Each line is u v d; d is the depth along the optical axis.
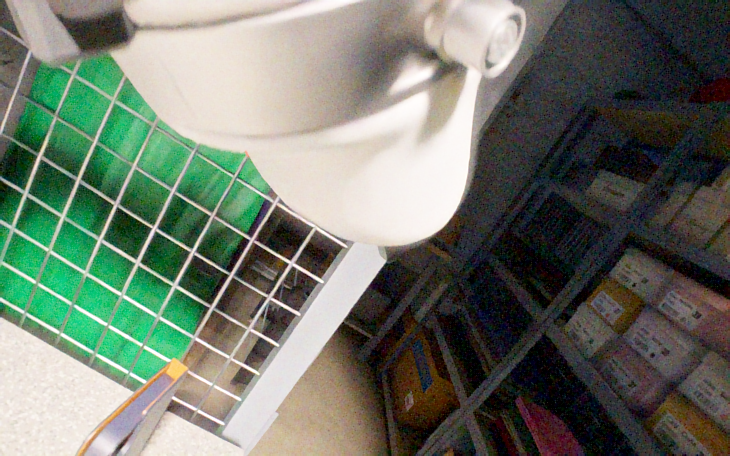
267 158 0.094
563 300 1.520
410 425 2.146
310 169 0.086
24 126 0.601
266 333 1.778
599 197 1.705
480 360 1.948
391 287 3.110
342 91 0.057
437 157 0.082
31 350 0.403
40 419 0.354
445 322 2.378
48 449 0.338
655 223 1.344
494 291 2.812
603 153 2.642
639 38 2.587
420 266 2.505
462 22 0.052
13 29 0.636
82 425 0.373
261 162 0.101
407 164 0.080
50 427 0.353
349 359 2.651
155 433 0.415
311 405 2.062
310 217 0.109
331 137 0.065
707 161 1.671
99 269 0.683
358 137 0.066
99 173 0.619
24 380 0.374
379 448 2.075
